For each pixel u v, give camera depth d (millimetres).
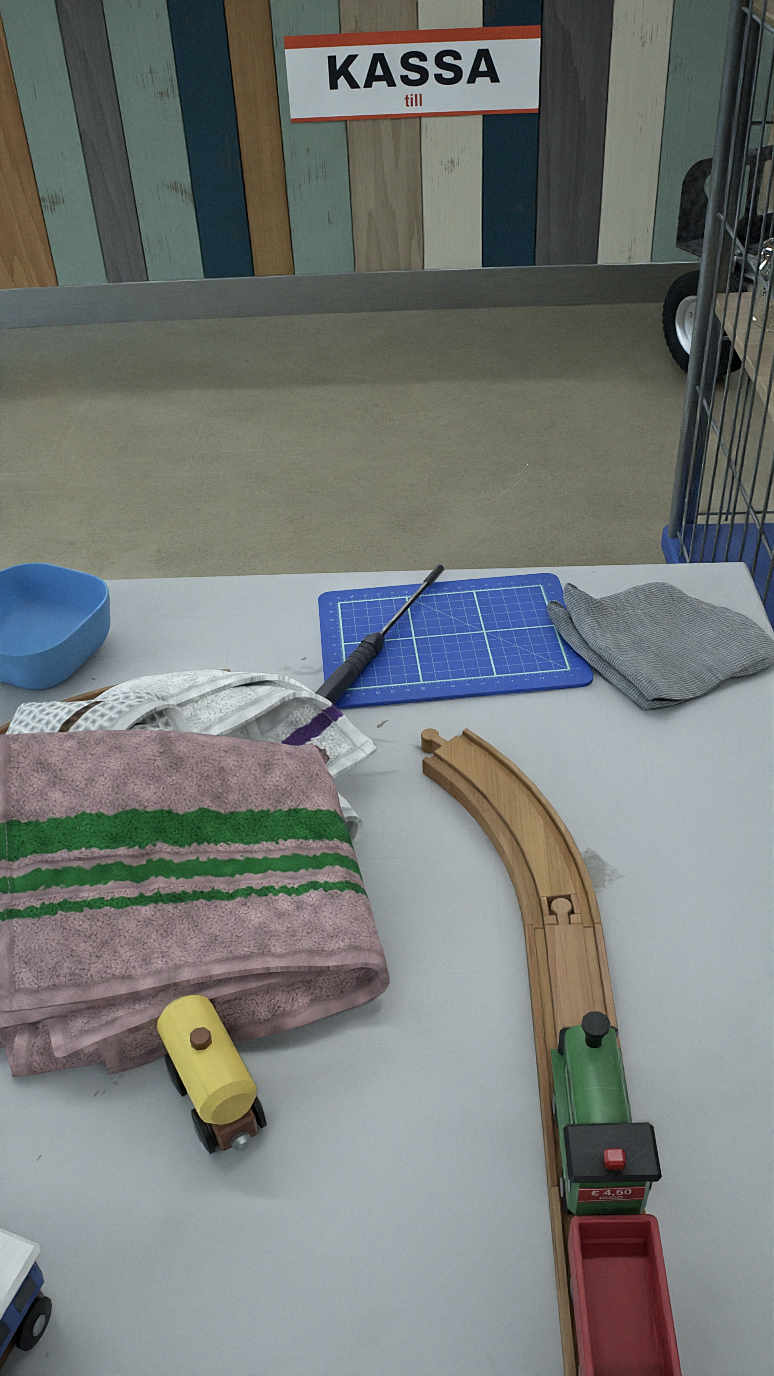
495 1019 581
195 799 608
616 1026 561
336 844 619
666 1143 526
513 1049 568
